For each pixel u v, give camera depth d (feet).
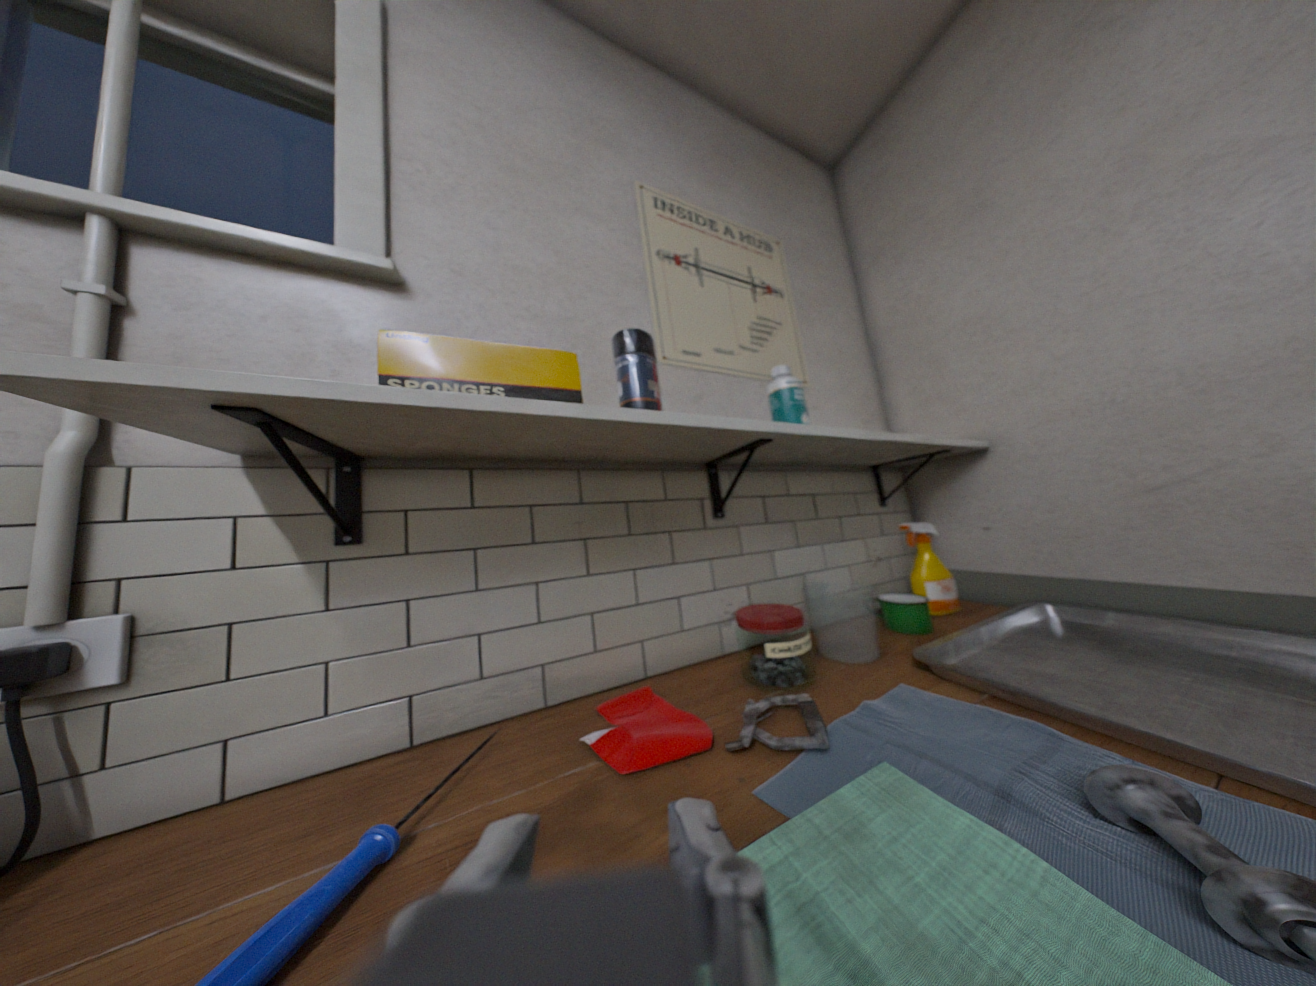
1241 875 0.531
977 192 2.361
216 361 1.221
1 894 0.799
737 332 2.407
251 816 0.981
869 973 0.539
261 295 1.309
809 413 2.601
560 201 1.969
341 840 0.875
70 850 0.911
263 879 0.785
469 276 1.666
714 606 1.905
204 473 1.140
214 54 1.688
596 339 1.911
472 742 1.258
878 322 3.076
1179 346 1.679
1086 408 1.971
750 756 1.066
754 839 0.789
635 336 1.480
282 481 1.220
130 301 1.155
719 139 2.719
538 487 1.604
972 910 0.612
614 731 1.213
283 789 1.084
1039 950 0.551
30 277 1.071
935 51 2.530
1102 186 1.862
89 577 1.002
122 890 0.785
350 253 1.381
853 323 3.095
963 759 0.980
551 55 2.131
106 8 1.526
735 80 2.653
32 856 0.884
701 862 0.222
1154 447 1.766
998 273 2.288
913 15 2.379
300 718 1.136
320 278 1.400
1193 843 0.614
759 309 2.554
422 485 1.403
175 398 0.753
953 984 0.519
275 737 1.104
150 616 1.037
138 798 0.970
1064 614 2.023
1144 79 1.717
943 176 2.539
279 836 0.902
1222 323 1.572
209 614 1.090
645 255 2.166
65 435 1.004
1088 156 1.899
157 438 1.127
